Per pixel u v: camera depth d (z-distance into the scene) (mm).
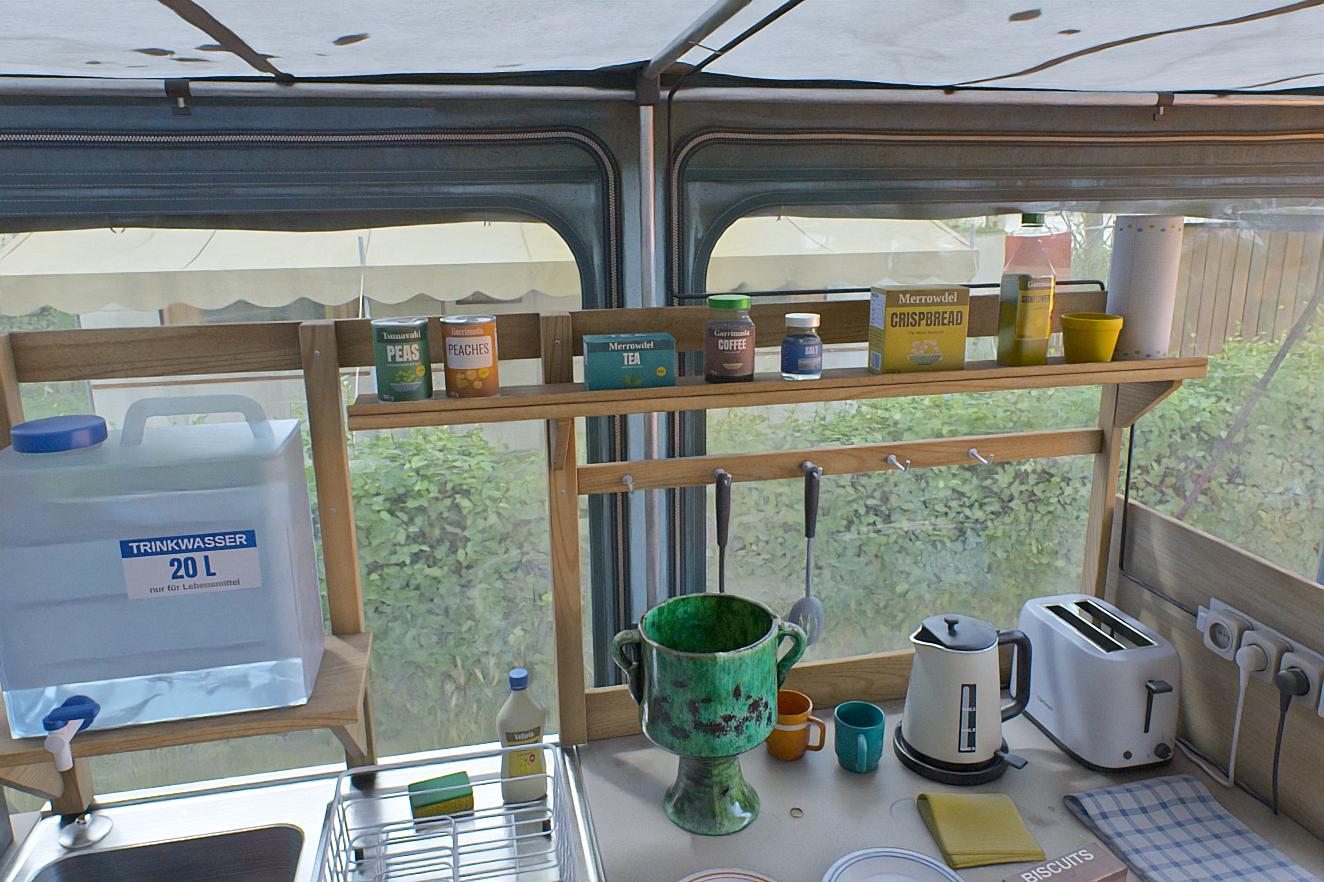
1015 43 1121
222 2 806
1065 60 1226
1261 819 1357
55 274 4102
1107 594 1733
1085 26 1004
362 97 1304
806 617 1564
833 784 1447
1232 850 1286
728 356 1324
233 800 1420
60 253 4372
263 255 4511
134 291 4190
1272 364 2145
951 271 5040
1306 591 1316
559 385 1365
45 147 1263
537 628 4147
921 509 4257
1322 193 1728
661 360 1302
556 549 1445
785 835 1334
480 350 1248
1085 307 1599
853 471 1552
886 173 1532
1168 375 1447
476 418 1224
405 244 4714
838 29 1080
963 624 1479
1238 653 1364
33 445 1097
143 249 4533
